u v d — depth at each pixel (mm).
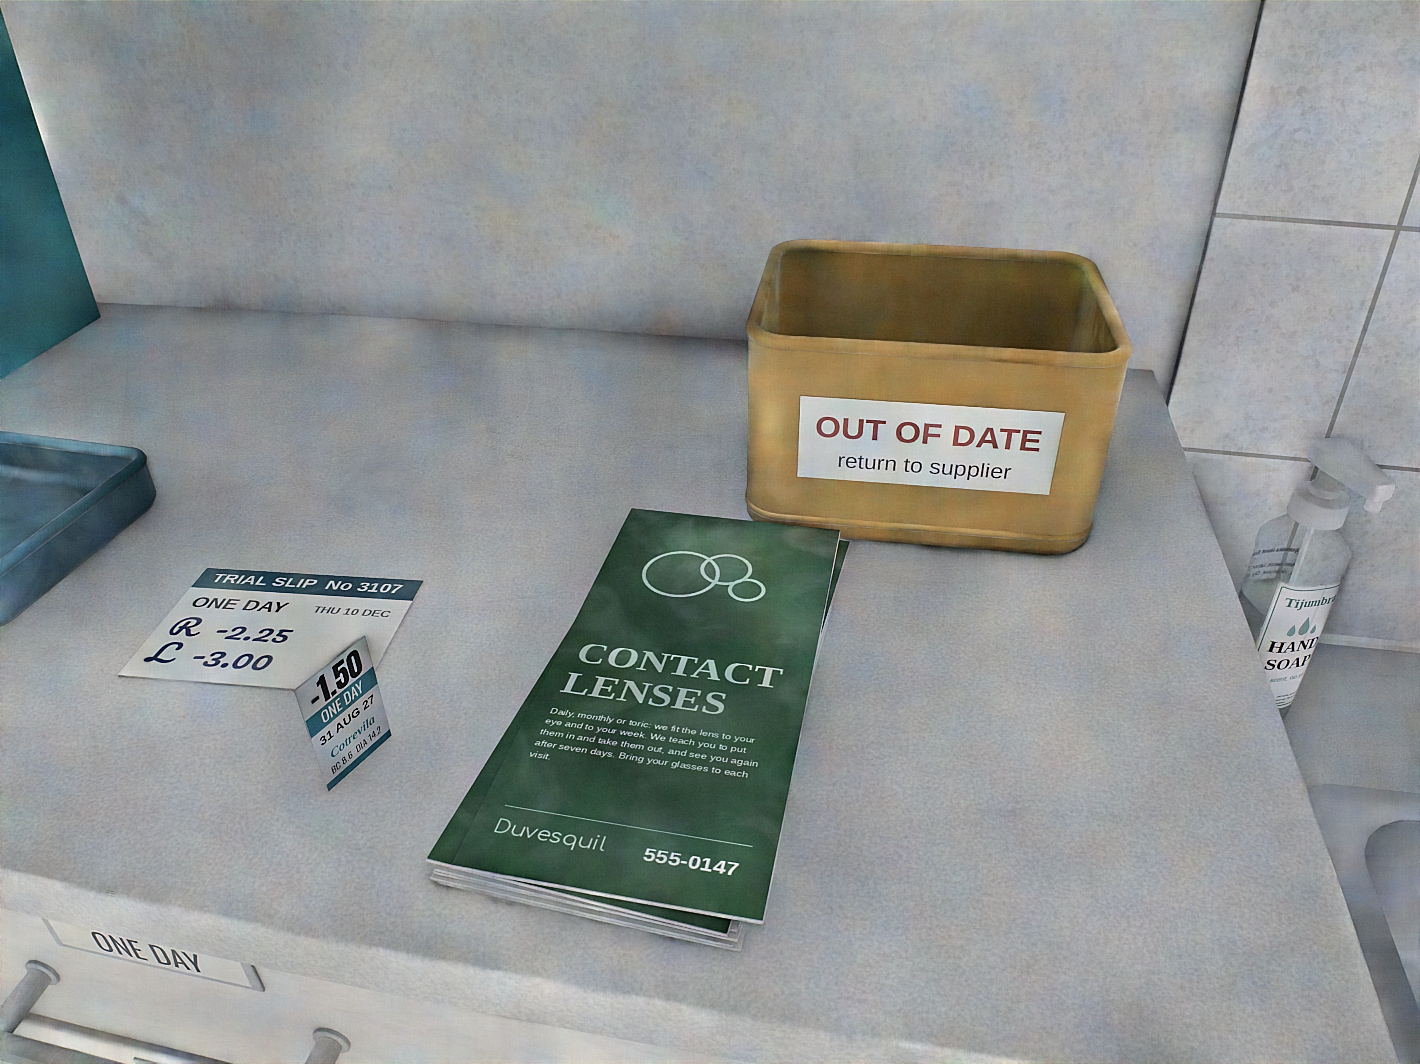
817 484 463
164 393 623
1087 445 432
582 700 379
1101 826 339
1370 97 518
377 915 315
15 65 630
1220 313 597
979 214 602
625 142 619
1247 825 338
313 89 637
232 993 373
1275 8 505
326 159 662
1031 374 417
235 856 333
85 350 681
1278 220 562
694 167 620
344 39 616
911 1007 287
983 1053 275
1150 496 509
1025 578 454
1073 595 444
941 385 426
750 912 303
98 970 387
